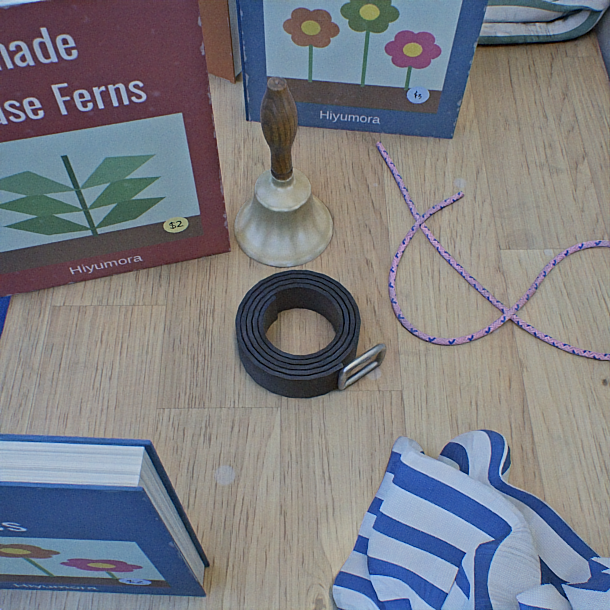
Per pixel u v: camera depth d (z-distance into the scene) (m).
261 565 0.484
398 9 0.562
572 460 0.520
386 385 0.549
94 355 0.561
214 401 0.542
